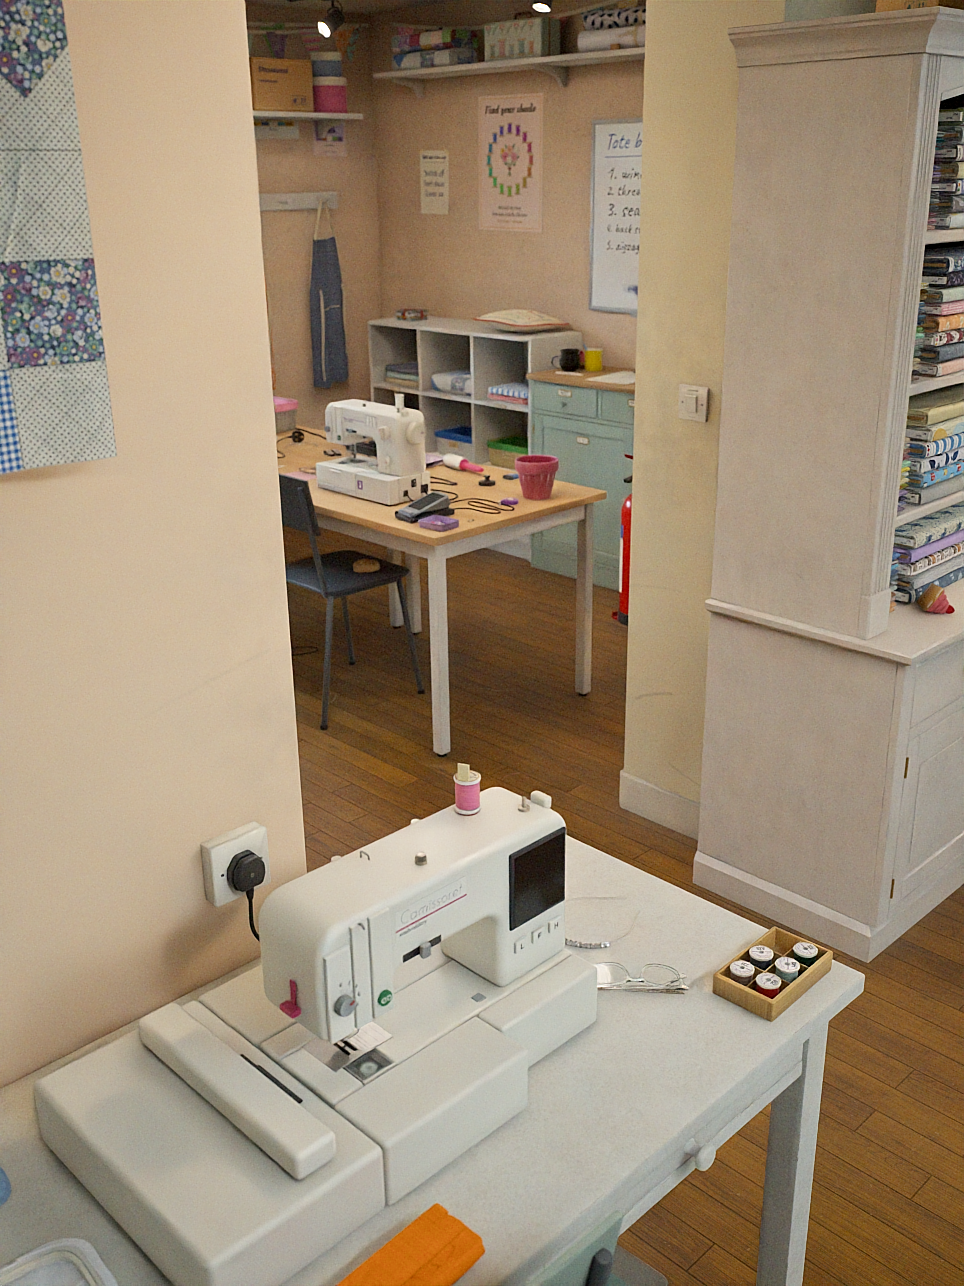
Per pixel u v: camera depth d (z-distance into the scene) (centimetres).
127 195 132.5
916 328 264.7
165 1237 117.4
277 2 582.0
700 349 305.5
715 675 303.9
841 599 273.2
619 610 364.3
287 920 130.1
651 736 350.0
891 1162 233.1
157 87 131.9
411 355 658.1
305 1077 135.1
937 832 301.6
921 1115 244.5
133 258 134.7
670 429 318.2
